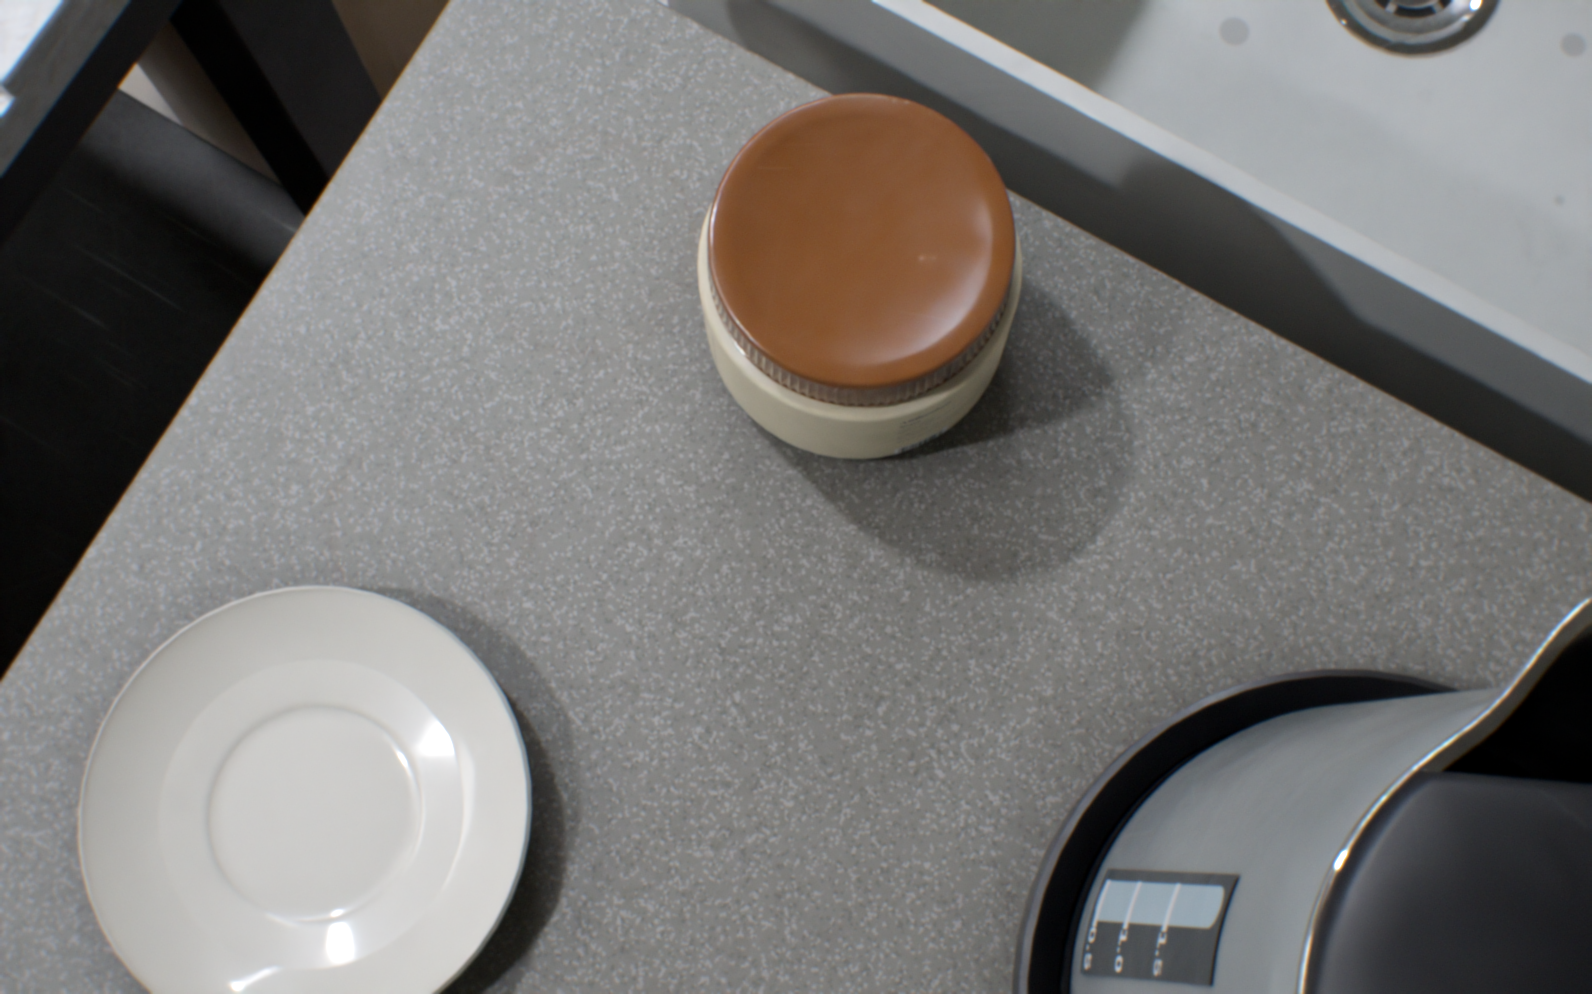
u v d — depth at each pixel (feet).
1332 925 1.194
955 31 2.227
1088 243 2.036
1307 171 3.270
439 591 1.962
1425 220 3.251
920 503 1.980
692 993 1.881
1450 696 1.447
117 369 4.274
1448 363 2.310
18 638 4.152
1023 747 1.929
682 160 2.056
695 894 1.900
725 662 1.947
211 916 1.868
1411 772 1.231
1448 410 2.451
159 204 4.352
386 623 1.905
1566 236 3.245
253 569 1.967
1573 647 1.278
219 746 1.906
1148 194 2.328
